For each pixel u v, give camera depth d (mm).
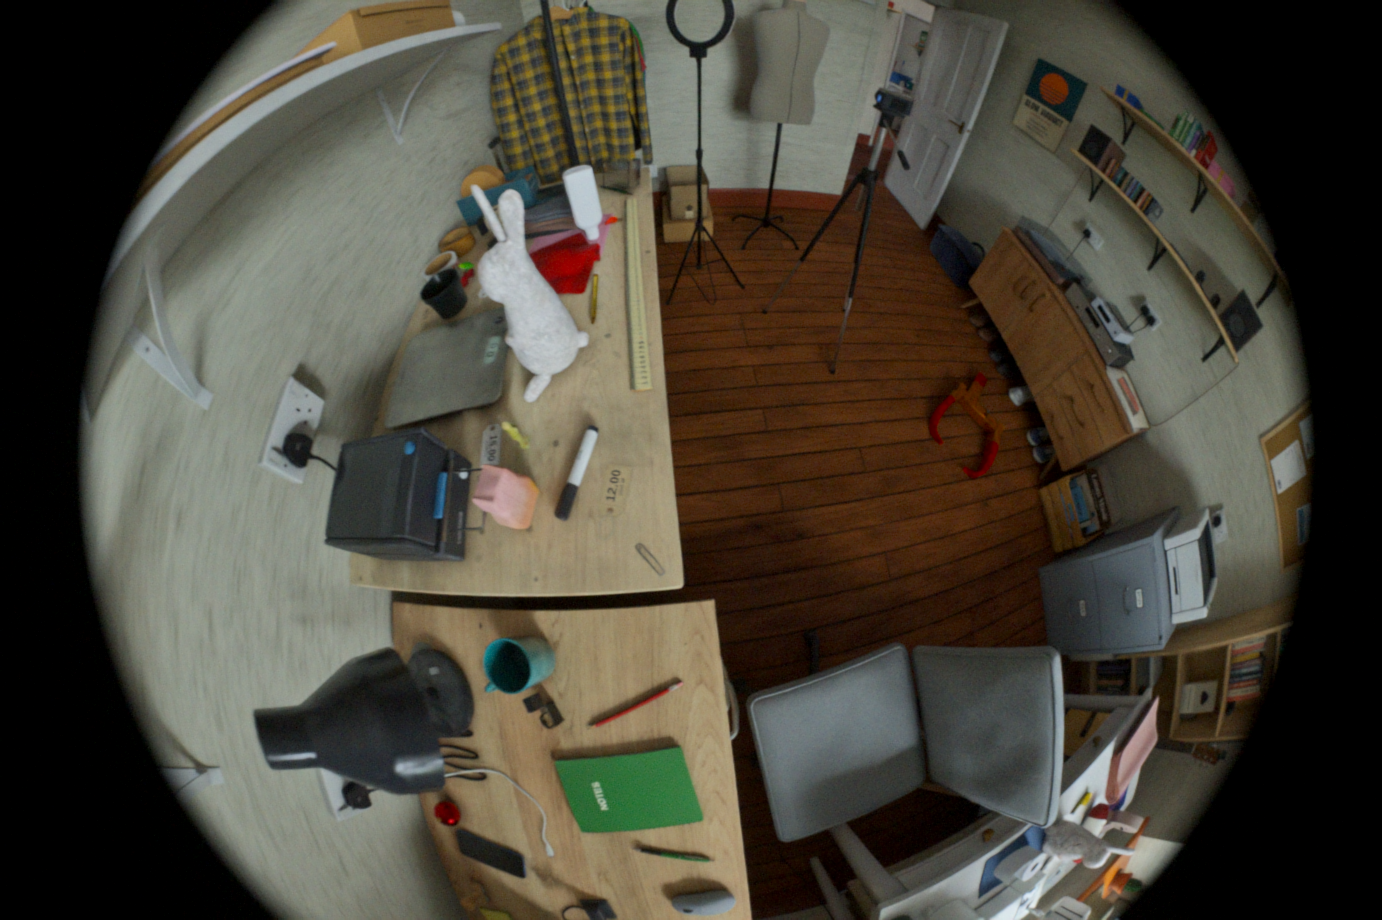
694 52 680
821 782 584
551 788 386
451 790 356
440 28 170
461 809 341
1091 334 877
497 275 339
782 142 1668
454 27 184
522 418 500
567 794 375
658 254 1896
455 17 194
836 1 685
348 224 364
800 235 1997
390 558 382
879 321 1705
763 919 535
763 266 1852
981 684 447
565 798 380
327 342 380
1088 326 878
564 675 467
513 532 435
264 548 232
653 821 362
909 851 691
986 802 334
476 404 484
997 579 1173
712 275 1813
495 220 316
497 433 489
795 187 2000
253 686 133
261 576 215
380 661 177
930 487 1353
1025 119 813
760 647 1132
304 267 286
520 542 430
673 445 1424
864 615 1162
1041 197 1050
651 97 1340
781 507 1326
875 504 1324
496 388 494
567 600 1193
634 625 501
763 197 2070
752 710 681
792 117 1169
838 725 650
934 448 1417
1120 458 957
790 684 708
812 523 1301
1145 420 724
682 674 473
